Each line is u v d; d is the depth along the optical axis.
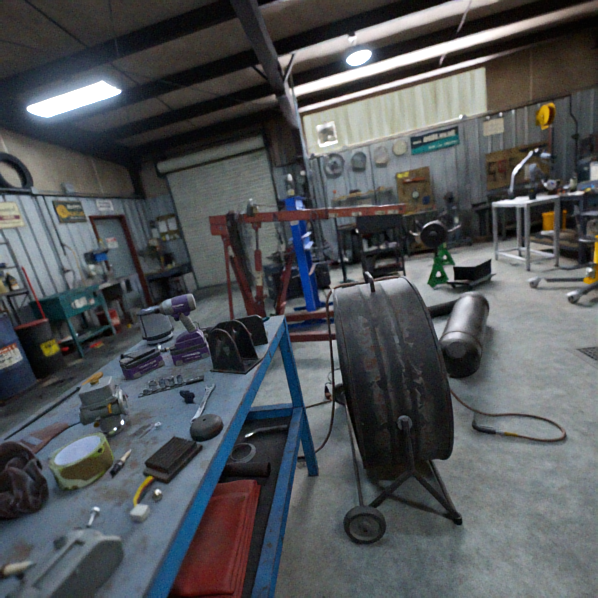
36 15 3.557
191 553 0.959
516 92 6.484
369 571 1.228
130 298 6.999
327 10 4.370
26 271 4.747
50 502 0.636
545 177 4.295
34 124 5.250
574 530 1.219
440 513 1.388
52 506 0.625
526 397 1.972
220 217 3.470
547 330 2.699
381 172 7.125
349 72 5.725
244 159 7.394
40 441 0.850
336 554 1.313
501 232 7.124
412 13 4.454
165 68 4.931
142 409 0.925
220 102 6.167
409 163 6.971
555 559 1.143
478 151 6.726
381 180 7.168
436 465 1.630
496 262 5.055
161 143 7.602
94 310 5.872
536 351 2.432
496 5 4.977
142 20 3.937
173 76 5.170
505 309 3.280
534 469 1.496
